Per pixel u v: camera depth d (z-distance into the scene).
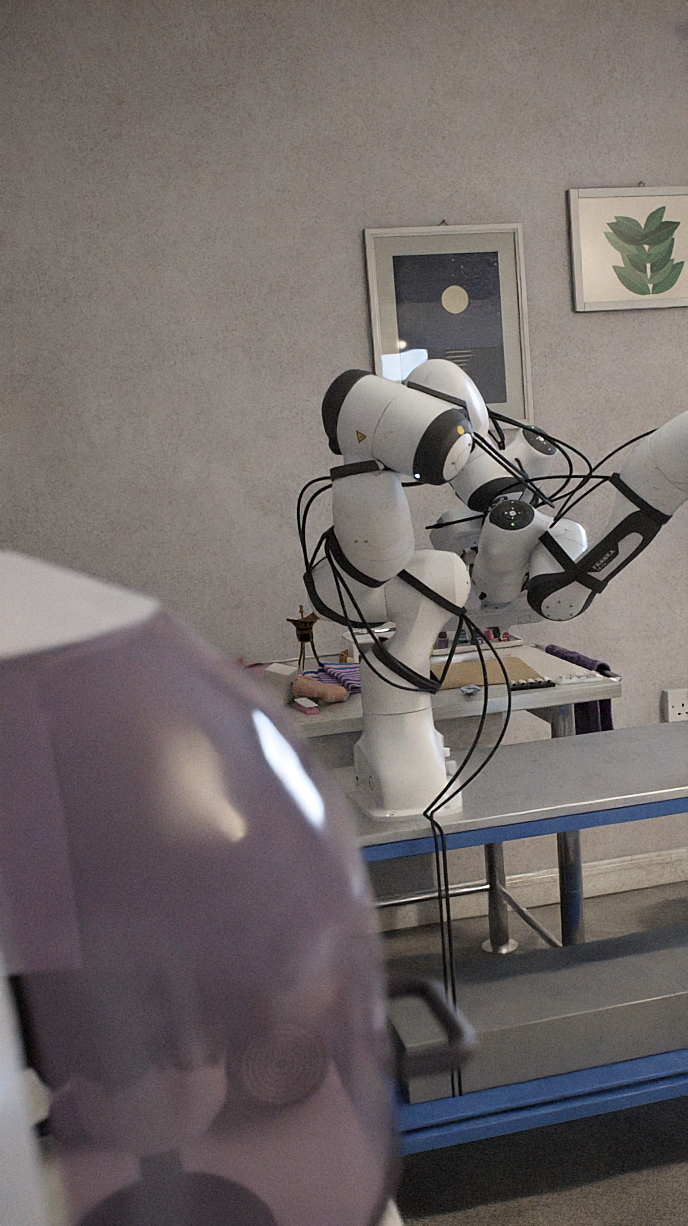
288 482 2.863
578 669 2.418
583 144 2.919
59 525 2.759
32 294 2.683
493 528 1.883
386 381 1.593
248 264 2.779
